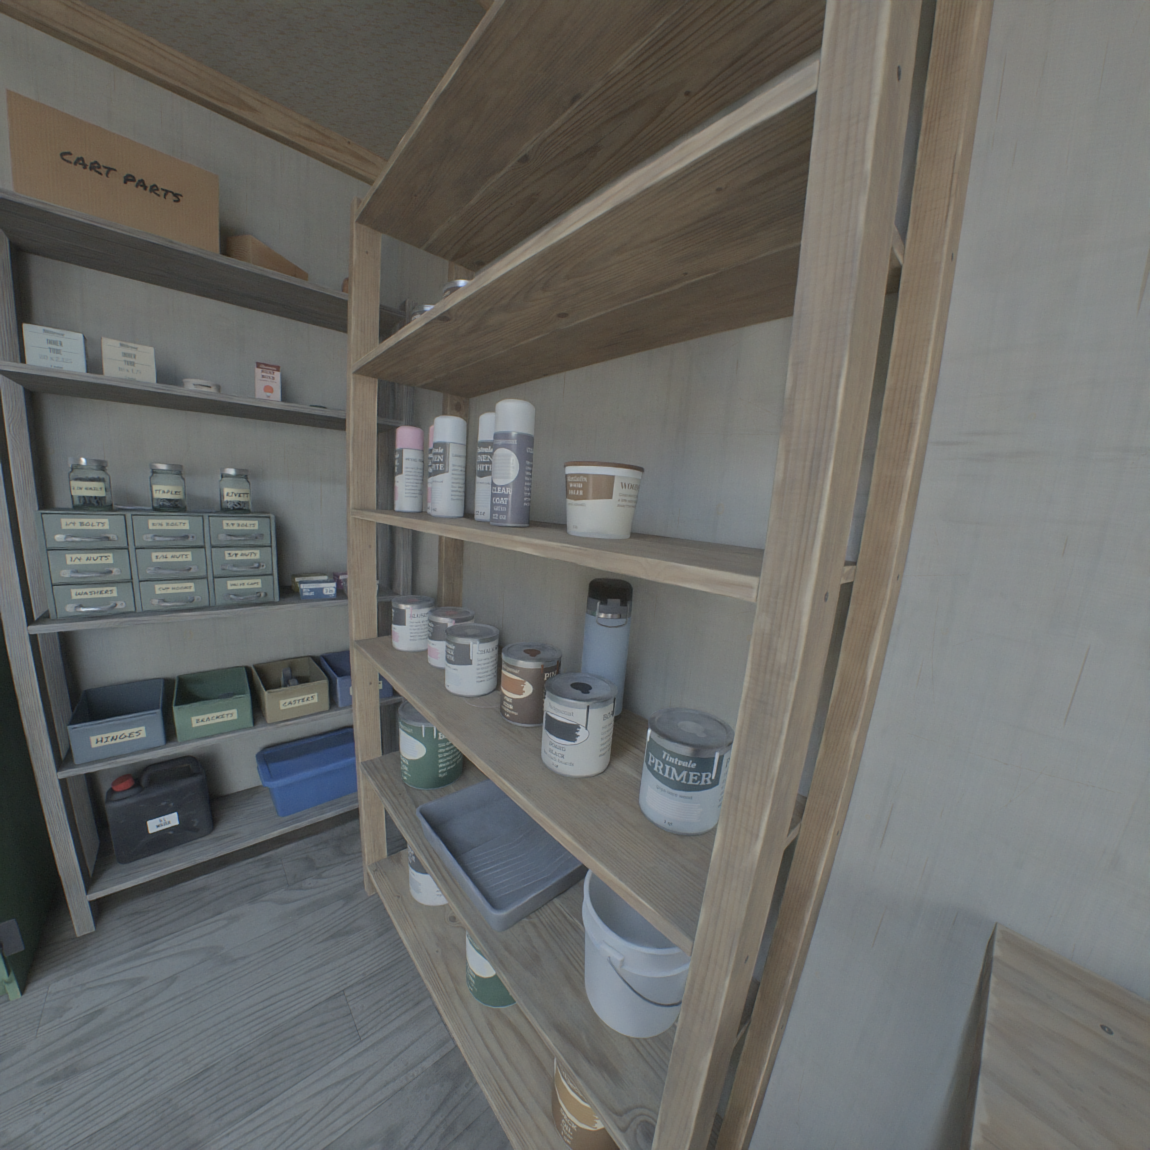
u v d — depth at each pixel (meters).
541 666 0.733
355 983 1.025
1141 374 0.346
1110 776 0.377
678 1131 0.402
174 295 1.161
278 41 1.007
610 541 0.545
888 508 0.451
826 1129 0.596
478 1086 0.845
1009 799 0.435
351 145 1.333
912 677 0.498
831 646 0.566
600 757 0.622
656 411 0.749
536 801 0.560
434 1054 0.894
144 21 0.952
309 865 1.365
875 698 0.522
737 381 0.635
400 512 1.010
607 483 0.571
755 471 0.627
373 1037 0.914
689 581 0.355
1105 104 0.342
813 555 0.281
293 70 1.086
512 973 0.660
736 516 0.656
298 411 1.187
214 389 1.100
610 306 0.587
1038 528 0.407
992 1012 0.351
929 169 0.393
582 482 0.580
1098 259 0.357
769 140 0.293
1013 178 0.392
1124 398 0.355
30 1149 0.670
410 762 1.087
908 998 0.512
